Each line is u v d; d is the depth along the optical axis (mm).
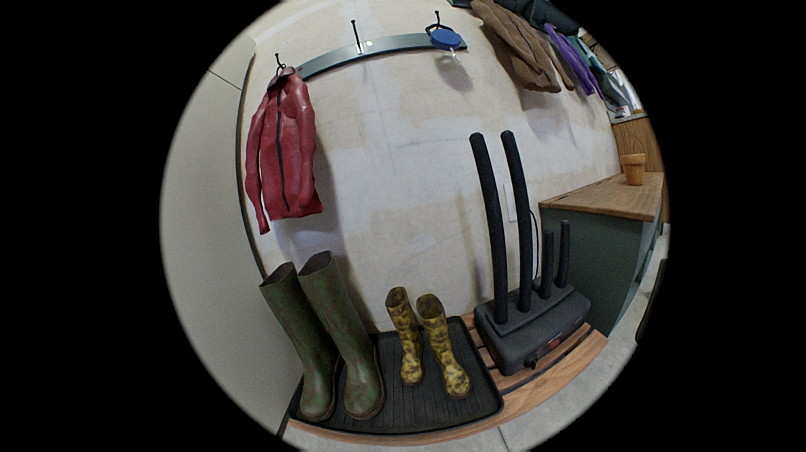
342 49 347
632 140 340
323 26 315
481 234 498
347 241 468
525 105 446
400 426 164
